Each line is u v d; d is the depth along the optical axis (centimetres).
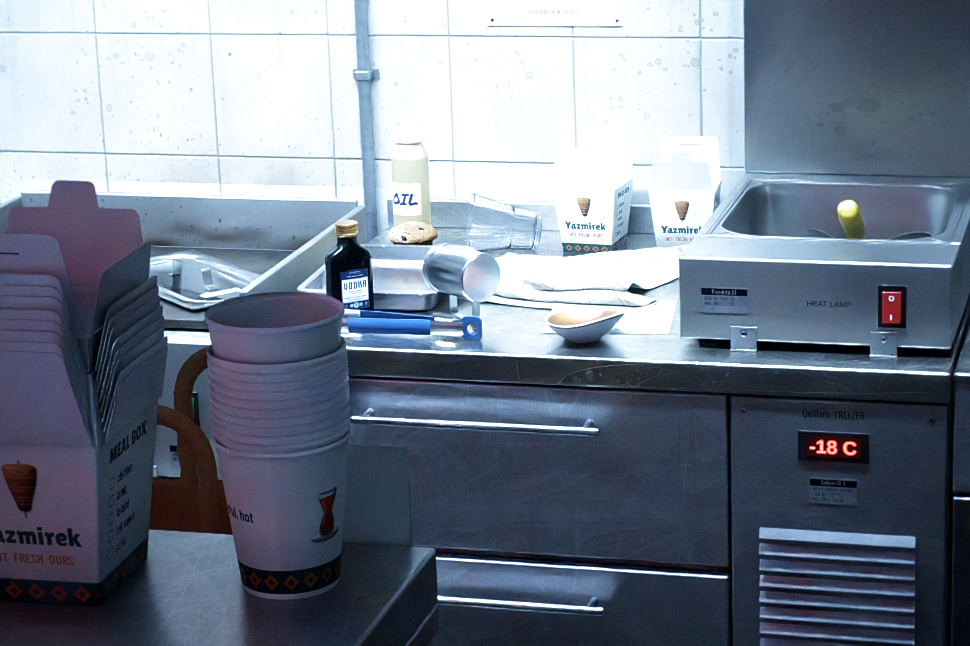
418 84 387.6
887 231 353.6
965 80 351.1
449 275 332.1
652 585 323.6
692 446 316.8
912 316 310.6
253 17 392.0
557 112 382.8
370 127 389.7
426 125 389.1
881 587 314.8
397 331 328.0
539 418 321.5
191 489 203.2
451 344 325.2
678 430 316.7
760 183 356.0
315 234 387.1
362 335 331.0
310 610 139.0
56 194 144.8
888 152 356.9
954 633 314.2
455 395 323.8
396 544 149.7
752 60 358.6
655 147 380.1
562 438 321.4
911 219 352.4
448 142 388.9
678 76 376.1
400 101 389.2
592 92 380.4
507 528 327.0
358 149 393.3
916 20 350.7
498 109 385.2
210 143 399.9
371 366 325.4
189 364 200.2
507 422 322.8
